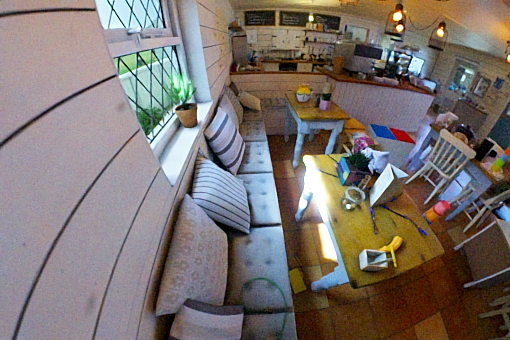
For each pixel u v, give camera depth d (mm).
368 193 747
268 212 962
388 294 876
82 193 212
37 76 119
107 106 271
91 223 223
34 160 129
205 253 512
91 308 170
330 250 1216
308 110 1528
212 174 773
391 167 610
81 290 165
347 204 687
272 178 1184
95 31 202
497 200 750
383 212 656
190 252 465
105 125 270
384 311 791
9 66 76
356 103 2357
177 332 311
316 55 3707
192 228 519
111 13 358
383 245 540
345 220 646
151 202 428
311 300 944
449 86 3399
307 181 1045
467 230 1070
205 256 506
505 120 1748
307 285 1028
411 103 2285
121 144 319
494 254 534
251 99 2077
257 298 614
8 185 91
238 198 840
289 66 4003
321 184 810
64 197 176
